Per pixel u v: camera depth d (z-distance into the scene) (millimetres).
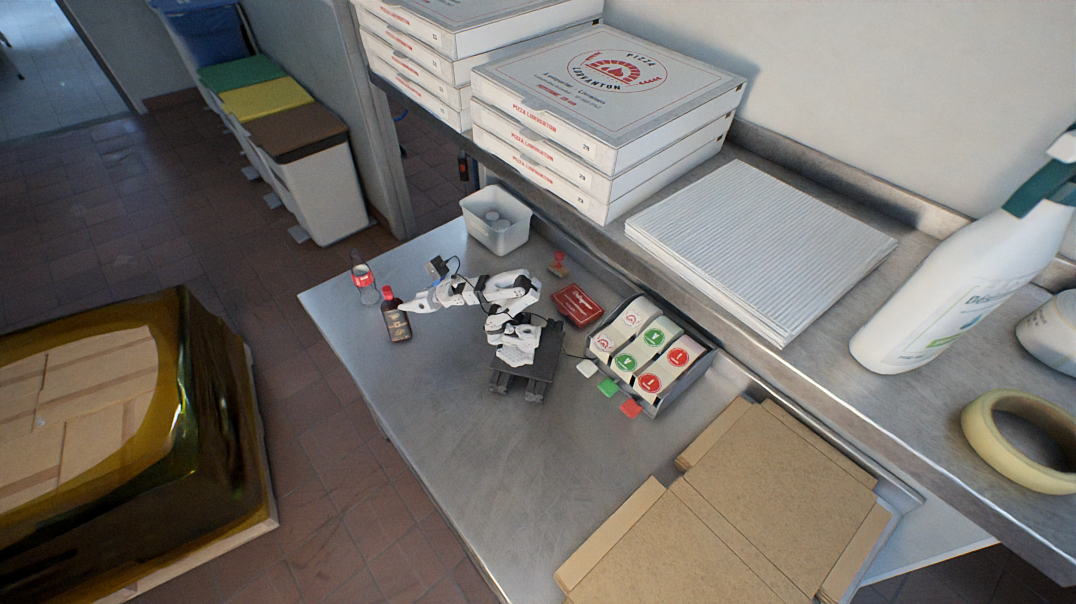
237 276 2520
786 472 907
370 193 2710
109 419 1443
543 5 769
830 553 815
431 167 3242
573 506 899
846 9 607
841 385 486
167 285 2467
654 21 818
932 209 630
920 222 647
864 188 679
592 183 614
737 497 873
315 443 1909
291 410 2005
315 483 1804
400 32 788
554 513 890
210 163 3216
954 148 592
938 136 598
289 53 2582
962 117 573
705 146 729
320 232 2587
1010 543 415
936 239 642
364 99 2090
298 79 2697
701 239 594
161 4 2682
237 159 3253
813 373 495
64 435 1406
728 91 672
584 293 1245
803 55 668
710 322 563
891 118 626
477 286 925
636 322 1066
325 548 1656
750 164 759
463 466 947
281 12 2344
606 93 654
